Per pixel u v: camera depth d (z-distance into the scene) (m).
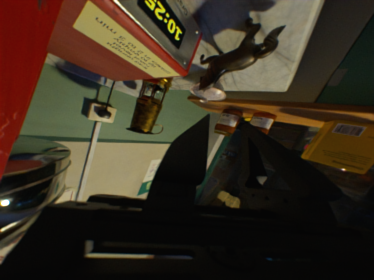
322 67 0.276
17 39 0.070
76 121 0.416
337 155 0.294
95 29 0.117
